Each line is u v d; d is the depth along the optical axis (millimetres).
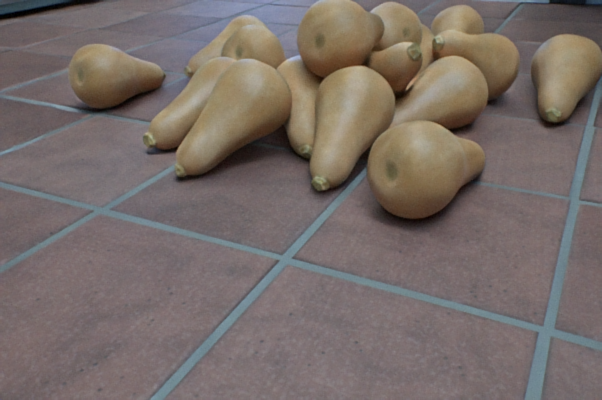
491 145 516
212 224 406
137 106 634
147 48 865
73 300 334
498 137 531
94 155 517
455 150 374
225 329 311
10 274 359
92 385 276
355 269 354
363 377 276
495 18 994
